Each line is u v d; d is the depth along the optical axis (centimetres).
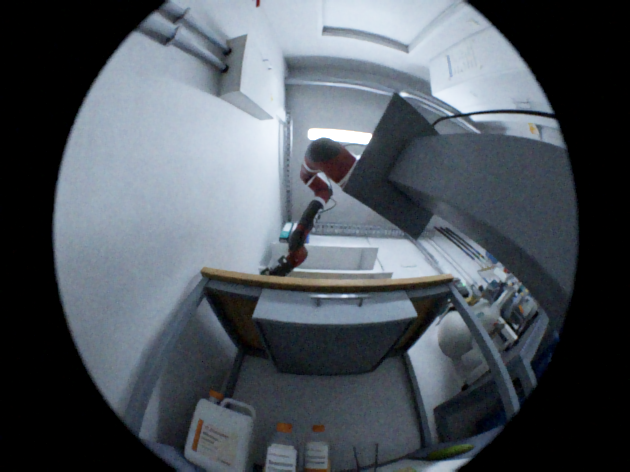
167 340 21.4
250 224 99.5
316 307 39.4
